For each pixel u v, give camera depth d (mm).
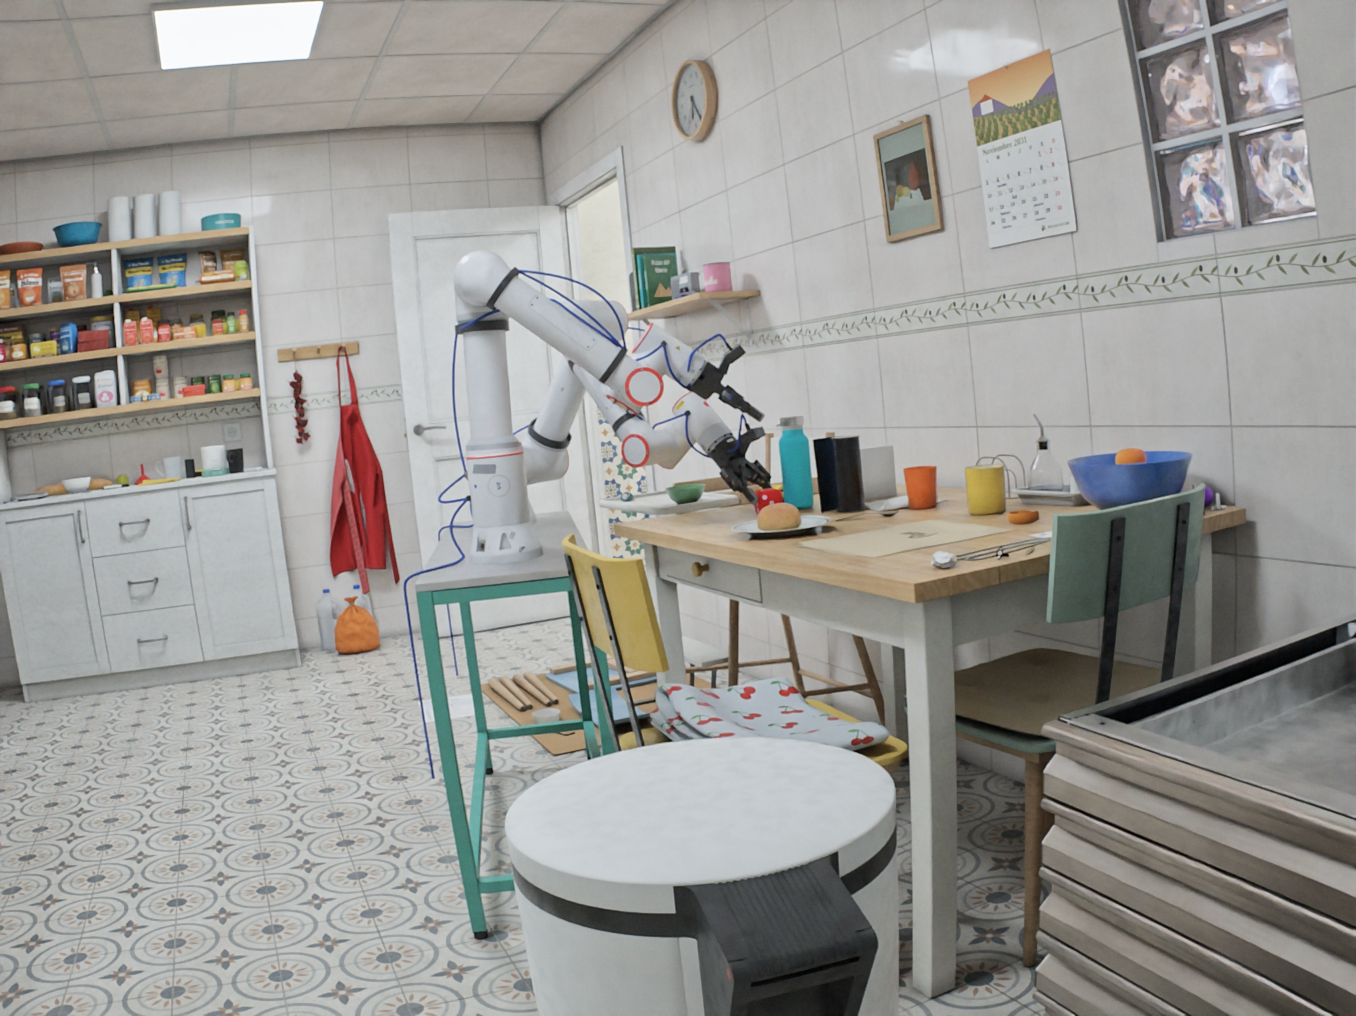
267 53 3628
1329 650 1365
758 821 842
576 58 4366
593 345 2153
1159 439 2035
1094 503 1888
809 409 3318
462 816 1990
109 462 4618
